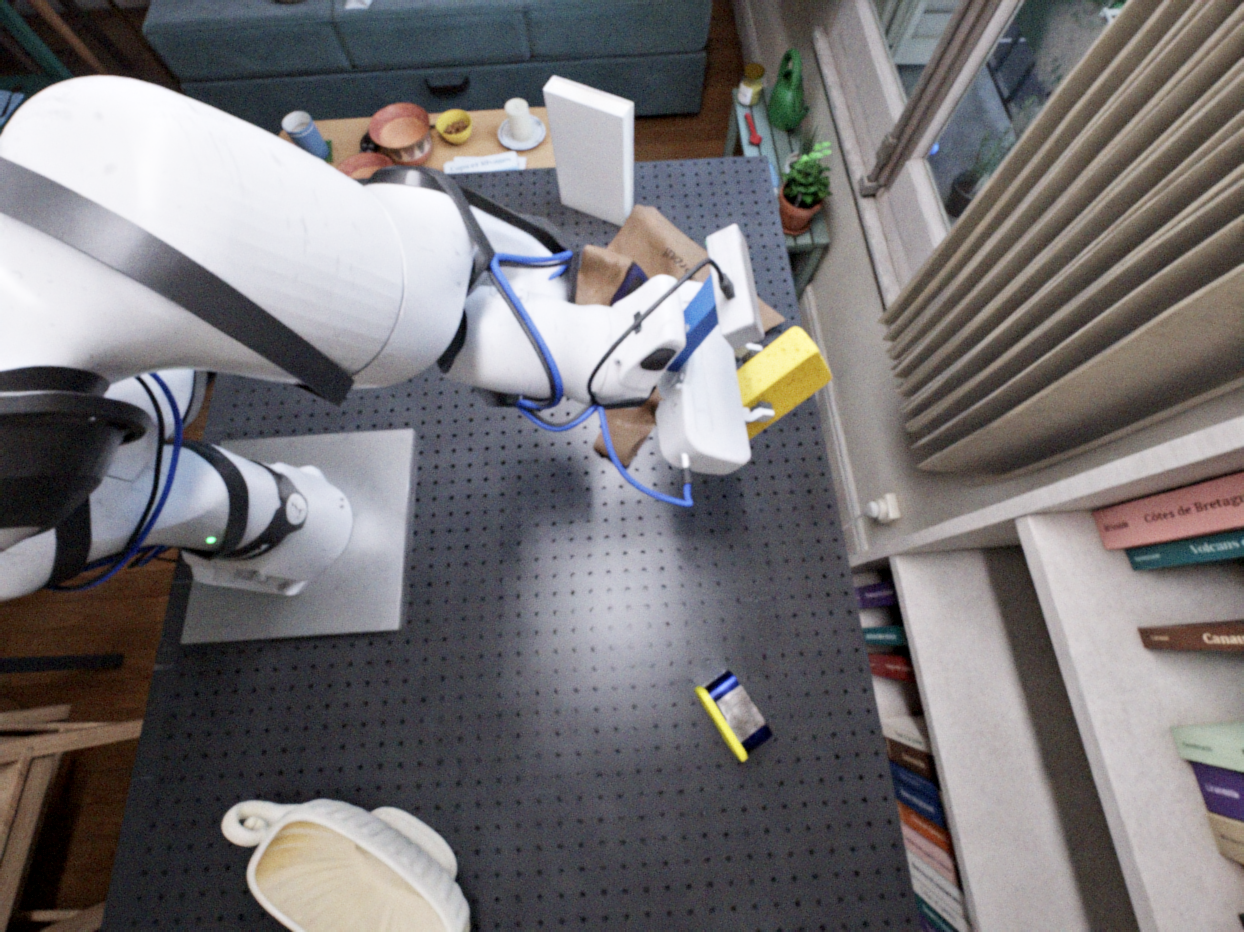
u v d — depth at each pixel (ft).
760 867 1.990
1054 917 2.114
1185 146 1.394
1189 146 1.392
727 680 2.057
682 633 2.268
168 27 5.342
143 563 1.963
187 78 5.780
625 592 2.326
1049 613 1.658
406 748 2.132
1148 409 1.895
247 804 1.759
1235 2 1.263
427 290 0.895
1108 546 1.668
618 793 2.108
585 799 2.068
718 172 3.112
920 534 2.336
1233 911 1.371
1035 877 2.158
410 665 2.235
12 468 0.518
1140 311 1.562
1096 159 1.607
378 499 2.430
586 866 1.996
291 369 0.702
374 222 0.775
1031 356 2.009
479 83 6.062
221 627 2.250
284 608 2.274
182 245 0.546
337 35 5.499
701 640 2.258
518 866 1.997
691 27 5.630
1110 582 1.651
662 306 1.299
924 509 3.647
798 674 2.210
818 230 4.798
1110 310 1.599
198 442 1.760
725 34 7.309
